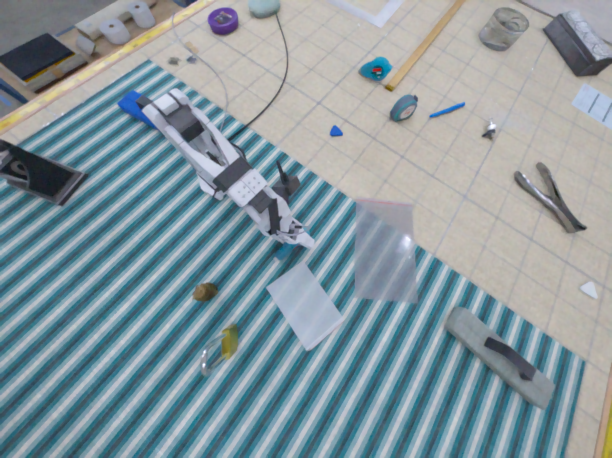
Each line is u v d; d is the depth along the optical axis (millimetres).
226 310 410
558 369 424
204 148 341
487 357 393
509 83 674
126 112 518
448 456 367
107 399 354
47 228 430
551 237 516
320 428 365
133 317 394
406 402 386
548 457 378
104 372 365
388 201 511
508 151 588
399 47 685
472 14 773
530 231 516
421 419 380
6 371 355
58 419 341
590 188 571
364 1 745
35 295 392
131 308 398
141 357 376
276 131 547
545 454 379
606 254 513
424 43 690
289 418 366
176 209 463
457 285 460
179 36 623
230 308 411
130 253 428
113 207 453
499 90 660
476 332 404
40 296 392
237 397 369
